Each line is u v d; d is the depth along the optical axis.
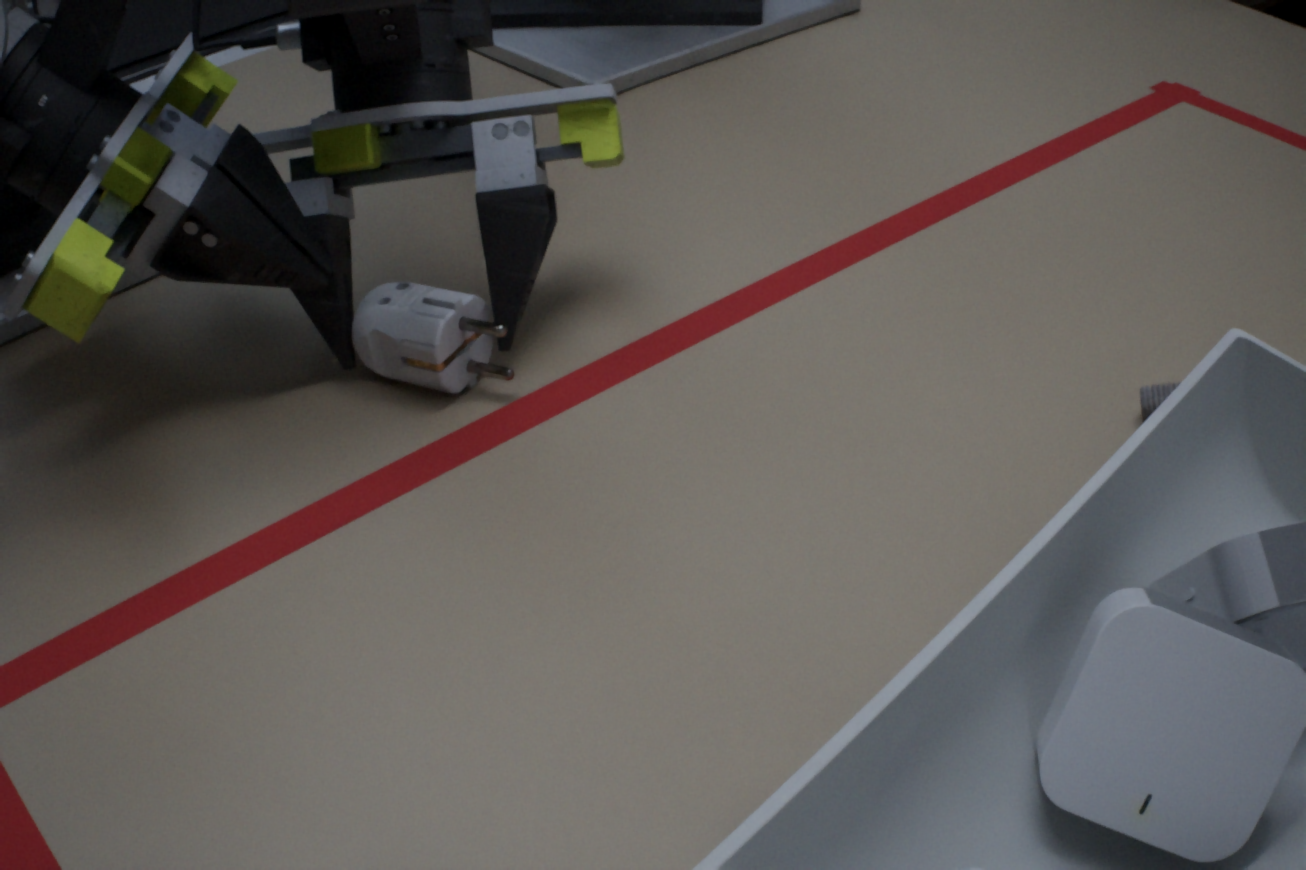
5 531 0.467
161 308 0.583
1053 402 0.506
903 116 0.709
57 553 0.457
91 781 0.377
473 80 0.766
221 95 0.529
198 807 0.370
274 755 0.385
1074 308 0.557
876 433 0.494
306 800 0.372
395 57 0.494
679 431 0.499
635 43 0.769
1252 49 0.795
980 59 0.772
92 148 0.446
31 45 0.435
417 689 0.404
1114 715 0.325
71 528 0.468
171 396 0.530
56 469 0.495
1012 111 0.713
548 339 0.550
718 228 0.617
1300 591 0.337
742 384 0.521
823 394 0.514
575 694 0.401
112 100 0.451
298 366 0.542
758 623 0.422
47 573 0.449
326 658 0.415
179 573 0.447
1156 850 0.342
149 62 1.332
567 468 0.485
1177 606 0.328
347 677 0.409
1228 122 0.705
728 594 0.432
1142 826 0.326
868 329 0.548
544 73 0.755
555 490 0.475
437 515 0.467
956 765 0.335
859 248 0.599
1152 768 0.324
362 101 0.500
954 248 0.597
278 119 0.738
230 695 0.404
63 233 0.422
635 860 0.354
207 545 0.458
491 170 0.503
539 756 0.383
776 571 0.440
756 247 0.602
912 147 0.679
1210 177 0.651
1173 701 0.321
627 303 0.569
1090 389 0.511
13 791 0.373
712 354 0.537
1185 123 0.703
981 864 0.333
